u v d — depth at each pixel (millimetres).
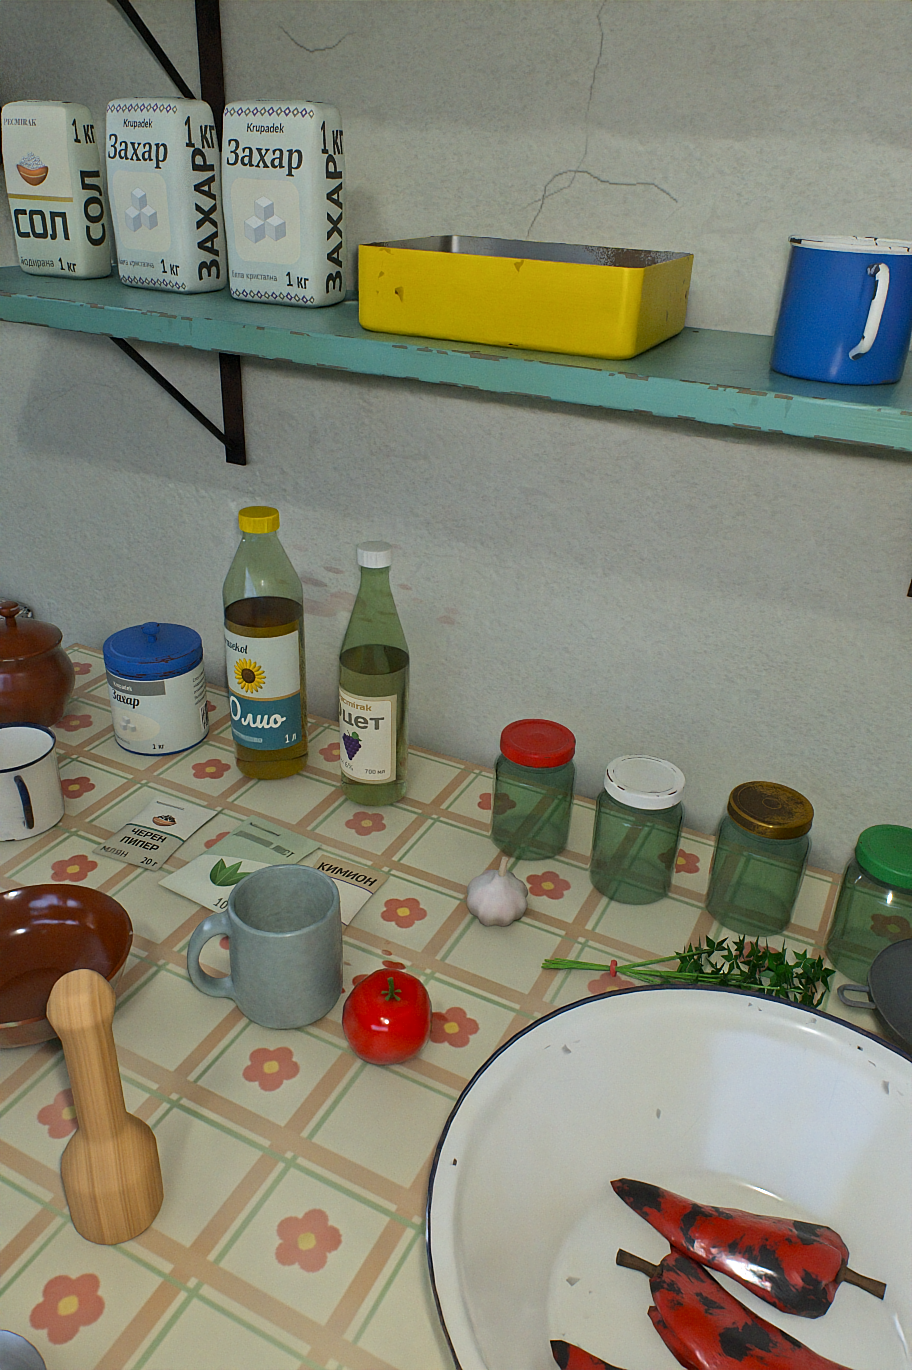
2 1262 583
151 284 885
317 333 724
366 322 731
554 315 672
